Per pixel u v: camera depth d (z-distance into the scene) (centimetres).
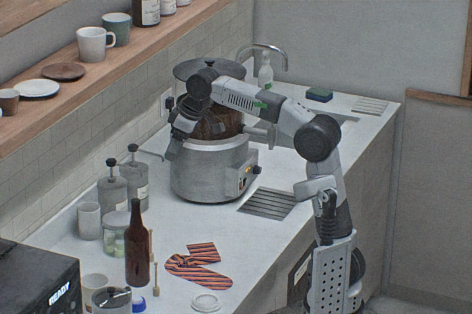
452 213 455.1
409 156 452.4
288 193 372.9
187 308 310.2
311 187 266.2
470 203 449.9
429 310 475.1
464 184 447.5
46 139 325.0
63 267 254.8
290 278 361.0
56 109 284.6
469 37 419.6
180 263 329.9
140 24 339.0
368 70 445.7
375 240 457.5
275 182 379.9
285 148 404.1
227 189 360.7
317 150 275.9
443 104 437.0
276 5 450.2
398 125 450.3
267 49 411.0
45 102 287.4
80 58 314.0
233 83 282.8
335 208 268.0
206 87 282.8
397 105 441.5
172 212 359.7
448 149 444.1
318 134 274.3
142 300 308.5
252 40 461.1
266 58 447.5
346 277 279.0
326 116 280.2
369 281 462.4
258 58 463.6
